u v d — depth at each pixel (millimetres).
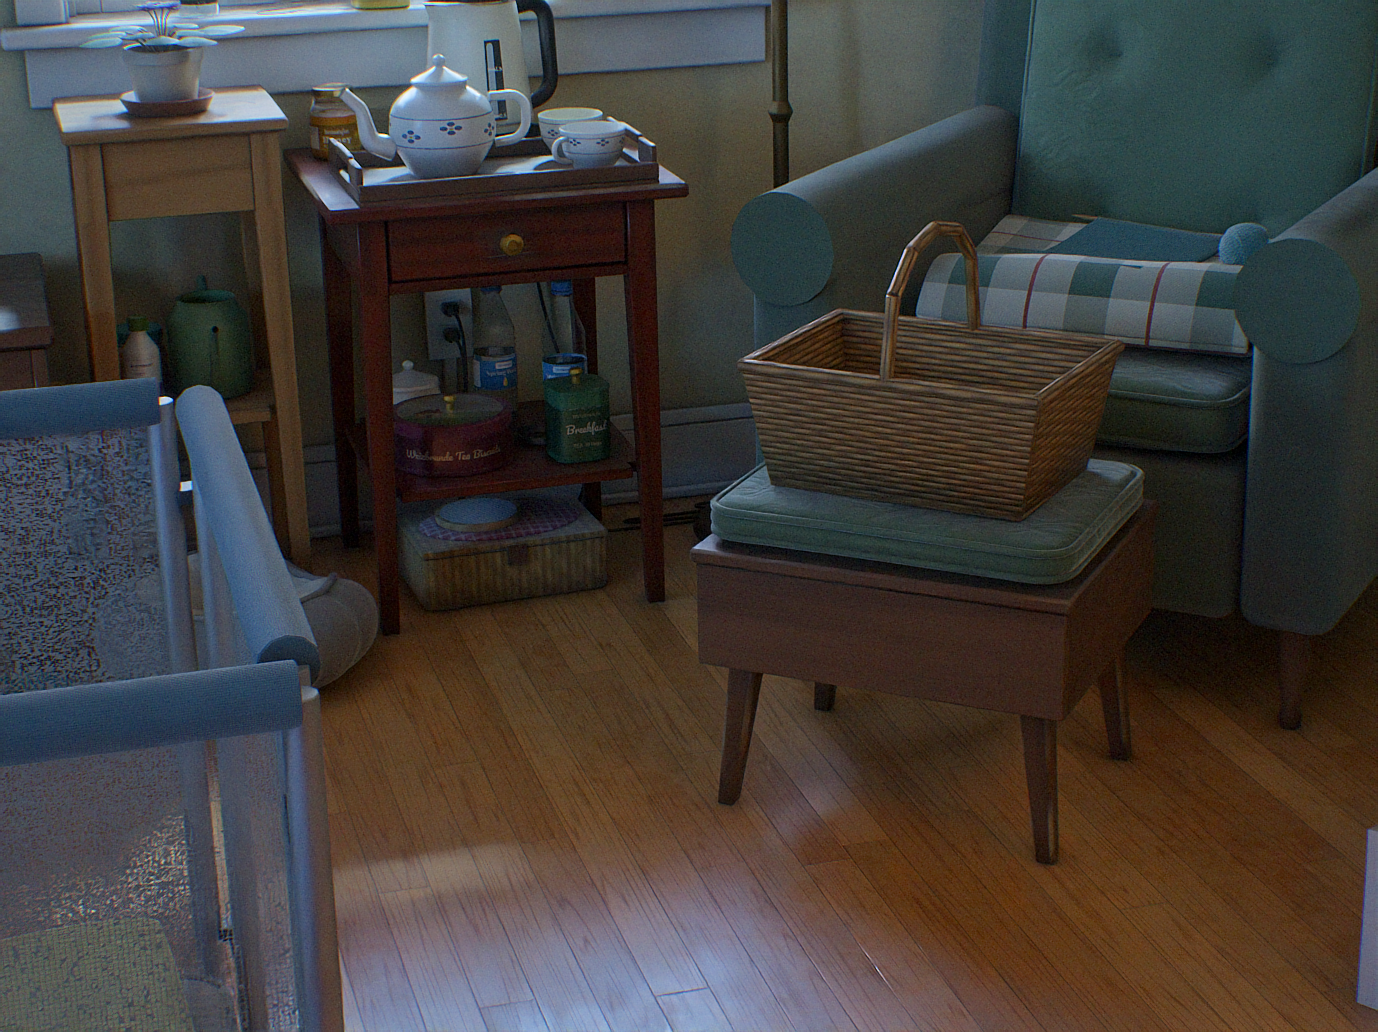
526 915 2645
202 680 1413
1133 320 3095
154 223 3609
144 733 1401
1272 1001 2446
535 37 3661
